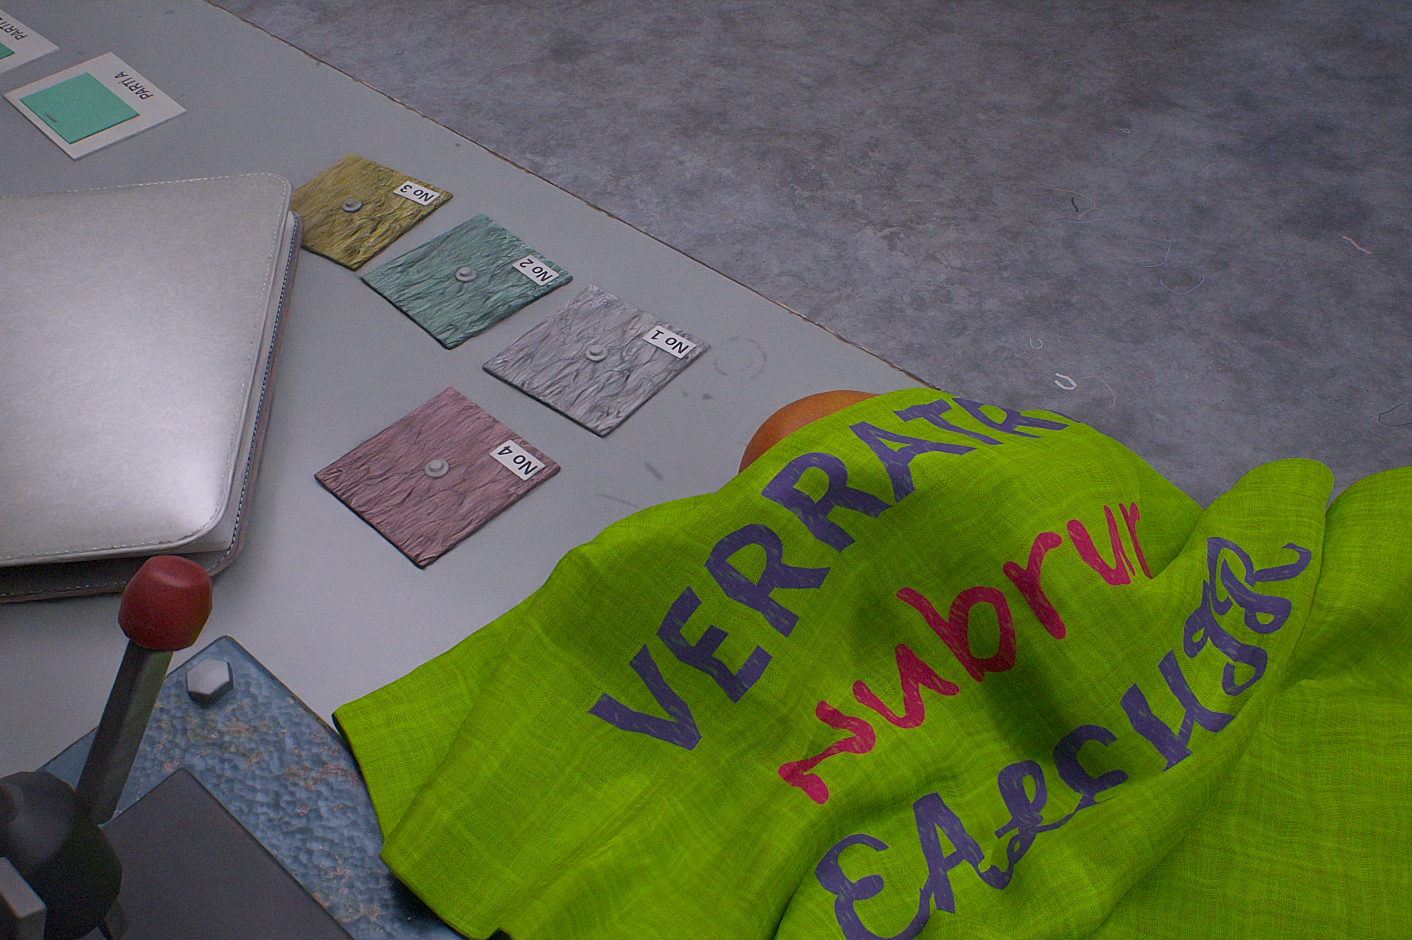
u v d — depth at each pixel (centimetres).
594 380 57.4
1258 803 40.6
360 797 42.1
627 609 41.4
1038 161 207.6
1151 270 188.5
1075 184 203.2
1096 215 197.7
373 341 59.9
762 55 231.7
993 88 222.4
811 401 45.9
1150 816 37.9
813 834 39.4
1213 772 38.4
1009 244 193.5
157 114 73.1
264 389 57.0
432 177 68.6
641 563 41.0
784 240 195.6
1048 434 44.2
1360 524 45.5
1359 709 43.0
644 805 41.0
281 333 59.6
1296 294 184.1
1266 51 228.1
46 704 47.0
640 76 228.0
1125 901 40.0
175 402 53.5
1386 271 187.0
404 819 39.4
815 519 41.1
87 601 50.1
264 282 58.8
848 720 41.6
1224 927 38.9
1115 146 209.8
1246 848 40.0
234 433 52.3
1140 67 225.7
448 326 60.1
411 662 47.8
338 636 48.7
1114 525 41.4
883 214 199.3
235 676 45.4
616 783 42.0
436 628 48.8
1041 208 199.2
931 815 41.4
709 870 40.0
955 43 232.7
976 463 40.8
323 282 62.9
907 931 39.3
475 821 39.6
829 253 193.2
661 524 44.8
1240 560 43.2
